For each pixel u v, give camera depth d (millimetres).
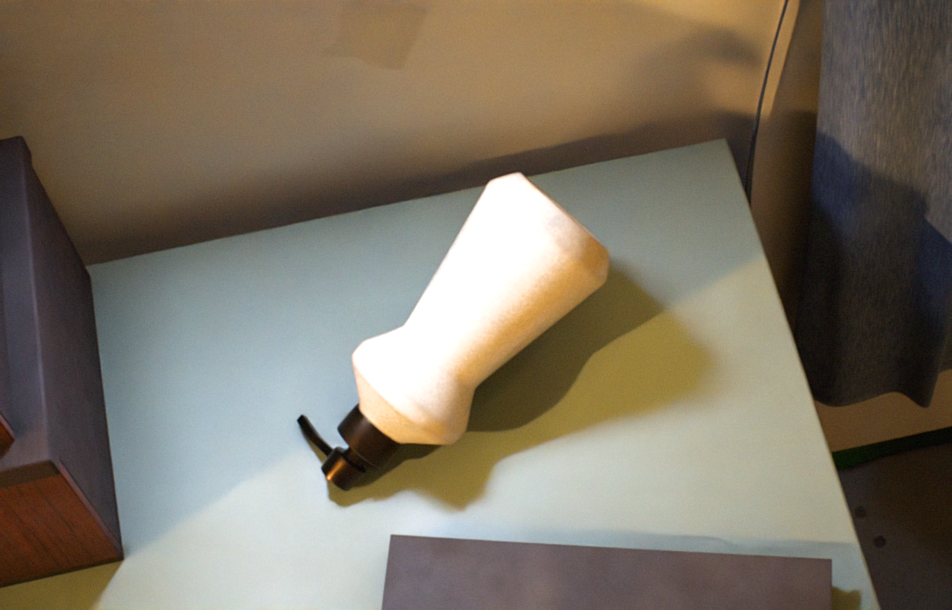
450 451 796
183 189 872
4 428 662
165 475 802
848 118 859
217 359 834
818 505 765
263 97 817
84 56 765
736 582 730
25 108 789
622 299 832
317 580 767
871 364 1081
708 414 795
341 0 766
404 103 843
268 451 804
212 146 844
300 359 830
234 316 846
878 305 1015
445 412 753
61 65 767
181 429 815
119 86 789
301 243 866
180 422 817
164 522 789
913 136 869
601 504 775
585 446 792
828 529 759
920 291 1004
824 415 1287
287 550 776
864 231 940
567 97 865
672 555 740
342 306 844
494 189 748
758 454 781
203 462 804
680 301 829
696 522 766
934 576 1637
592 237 742
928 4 778
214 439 810
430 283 766
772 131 928
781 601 724
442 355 751
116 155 835
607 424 797
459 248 754
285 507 788
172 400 824
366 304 843
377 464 772
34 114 794
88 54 764
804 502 767
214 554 778
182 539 784
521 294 739
